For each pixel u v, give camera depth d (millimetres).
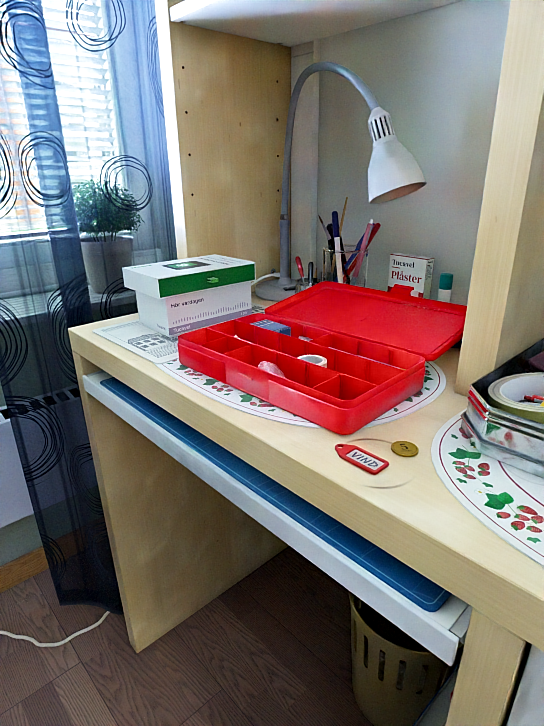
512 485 360
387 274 863
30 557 1212
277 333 600
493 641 299
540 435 362
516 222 422
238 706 924
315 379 505
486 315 466
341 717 902
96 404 795
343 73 705
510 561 292
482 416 398
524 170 405
